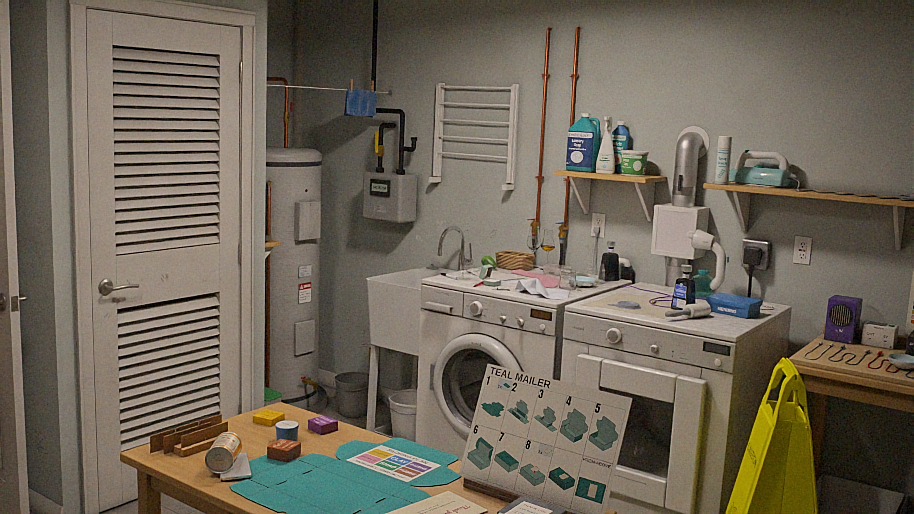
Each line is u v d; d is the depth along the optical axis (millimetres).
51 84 3185
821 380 3133
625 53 4028
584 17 4130
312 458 2367
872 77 3421
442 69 4650
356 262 5167
